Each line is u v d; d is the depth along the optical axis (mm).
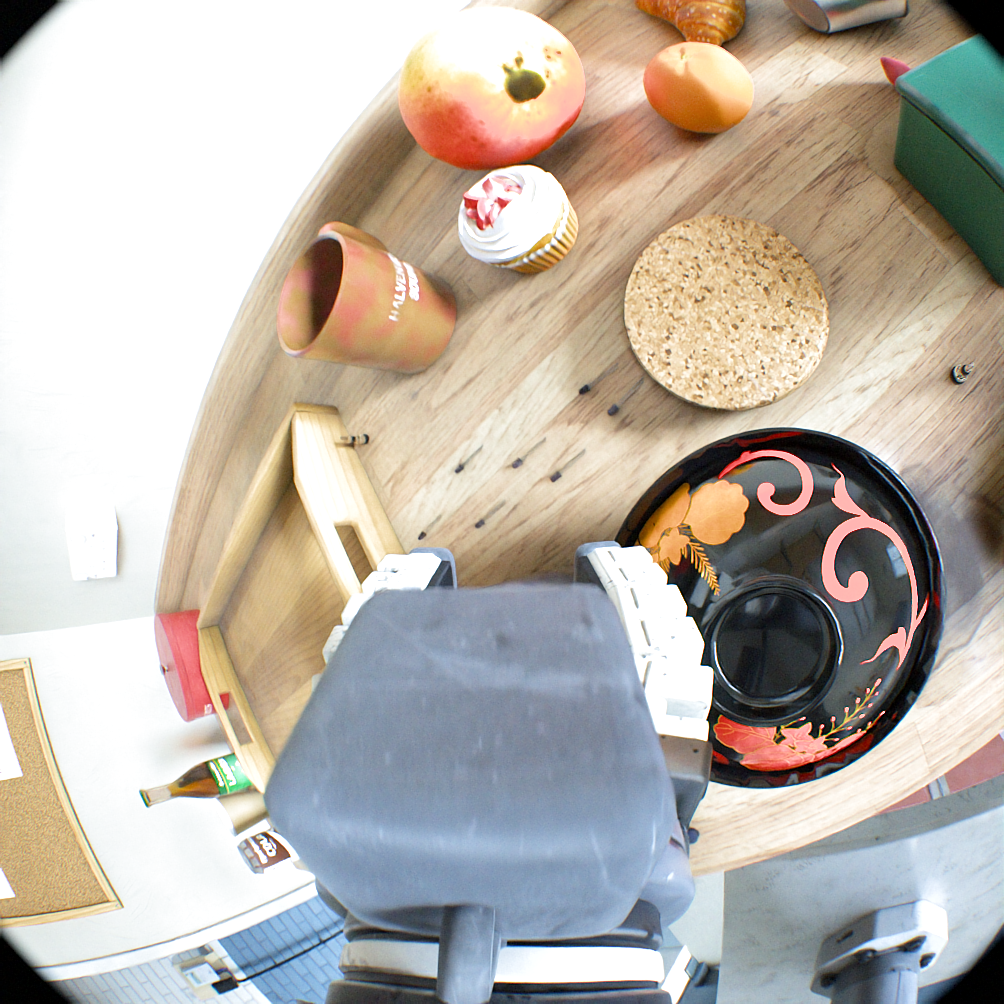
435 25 150
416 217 311
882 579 100
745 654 121
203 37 130
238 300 378
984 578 115
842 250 150
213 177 250
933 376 130
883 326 144
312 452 317
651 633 85
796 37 121
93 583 554
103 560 481
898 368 142
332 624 373
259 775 475
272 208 314
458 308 288
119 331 304
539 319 253
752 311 168
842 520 109
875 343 148
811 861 234
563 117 188
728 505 132
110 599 621
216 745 705
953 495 128
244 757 478
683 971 861
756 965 233
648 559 117
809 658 108
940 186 91
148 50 108
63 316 241
